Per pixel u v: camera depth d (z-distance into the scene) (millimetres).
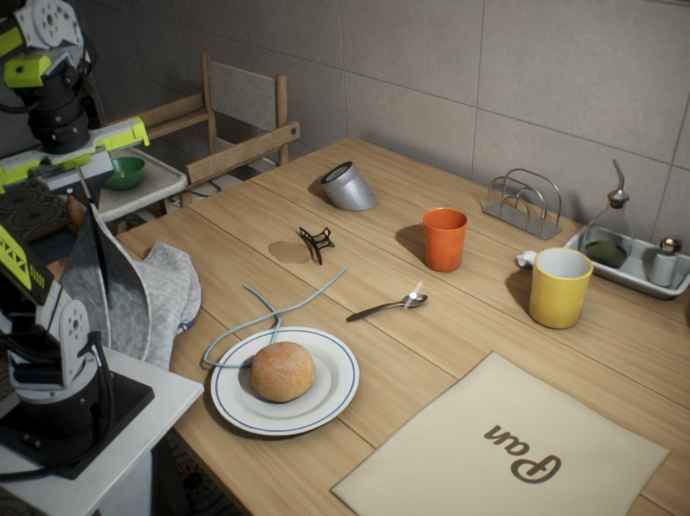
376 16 1325
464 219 1001
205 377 837
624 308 919
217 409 787
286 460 716
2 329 634
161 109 1657
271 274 1034
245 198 1265
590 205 1131
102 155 736
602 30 975
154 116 1650
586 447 710
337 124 1584
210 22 1824
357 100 1487
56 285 648
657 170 1006
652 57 935
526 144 1179
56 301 647
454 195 1237
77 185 743
